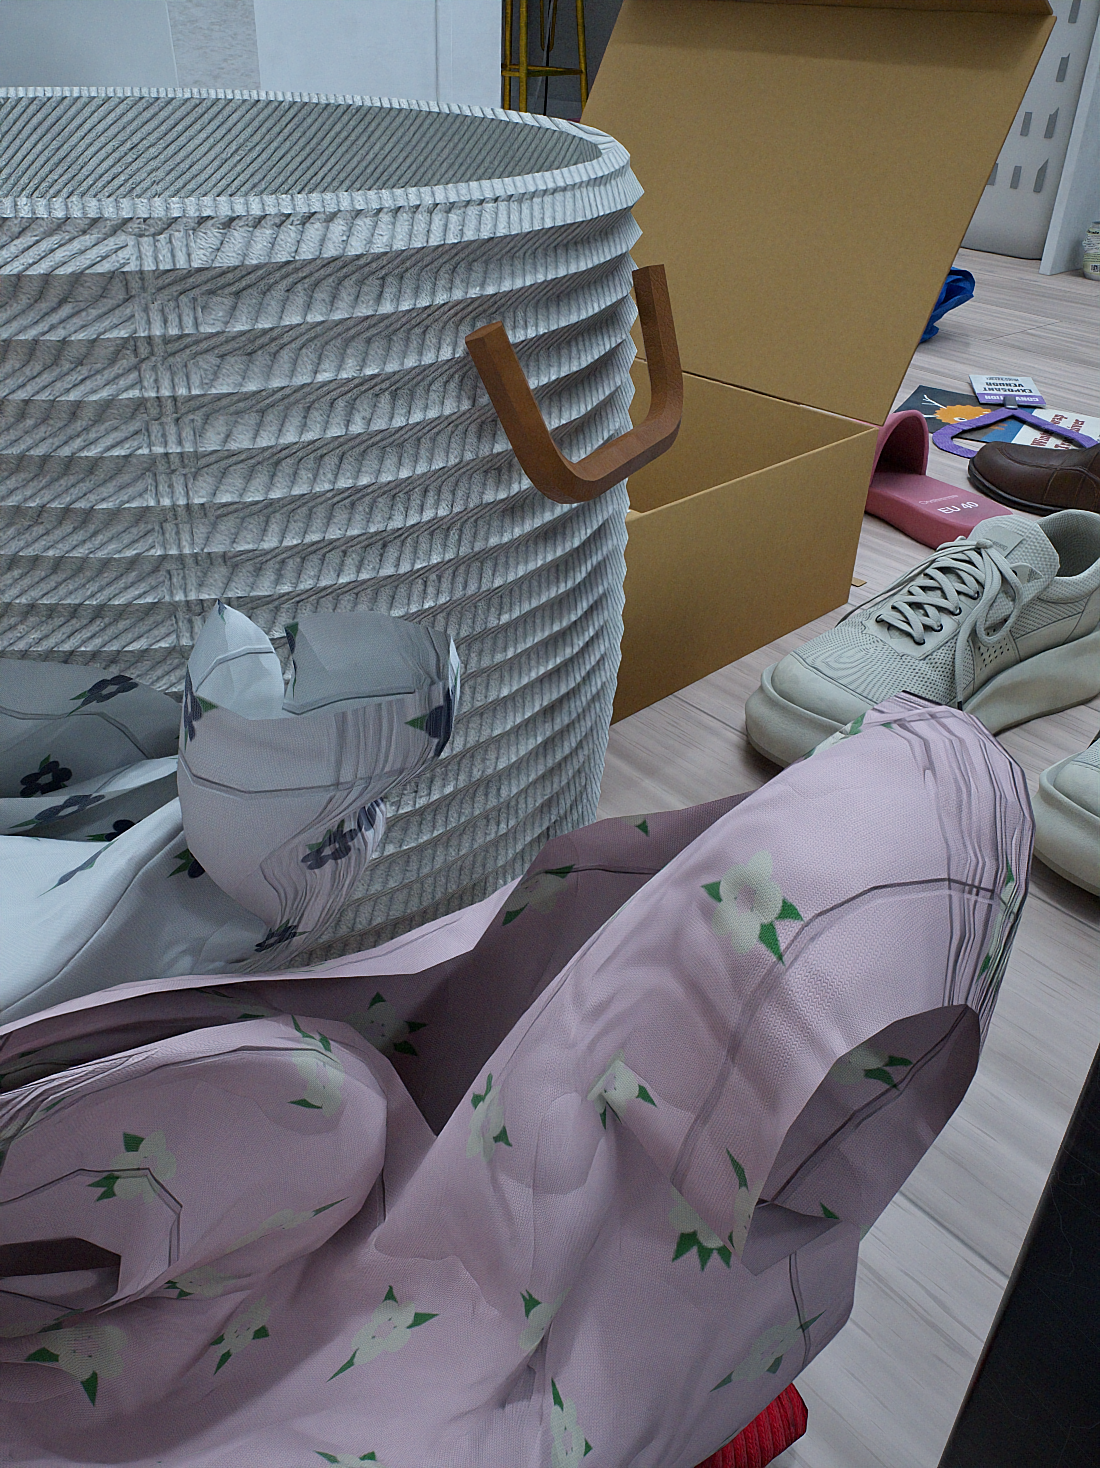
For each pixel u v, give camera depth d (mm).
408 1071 248
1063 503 940
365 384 302
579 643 408
